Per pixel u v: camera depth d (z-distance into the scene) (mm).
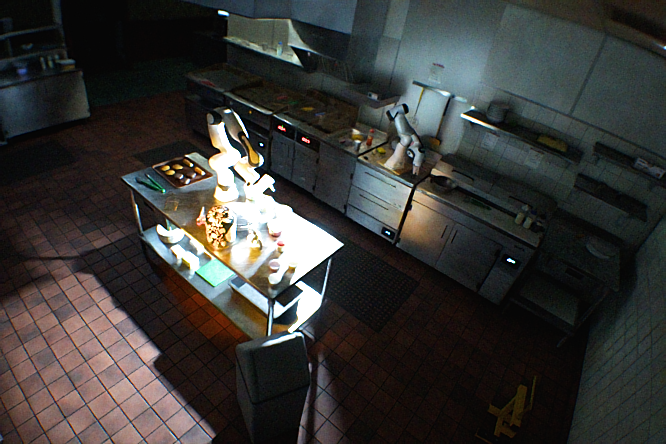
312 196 4723
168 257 3057
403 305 3438
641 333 2253
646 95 2651
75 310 2775
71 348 2510
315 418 2451
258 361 1866
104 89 6666
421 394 2722
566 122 3154
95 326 2701
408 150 3347
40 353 2419
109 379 2394
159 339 2727
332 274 3618
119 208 3892
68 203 3811
